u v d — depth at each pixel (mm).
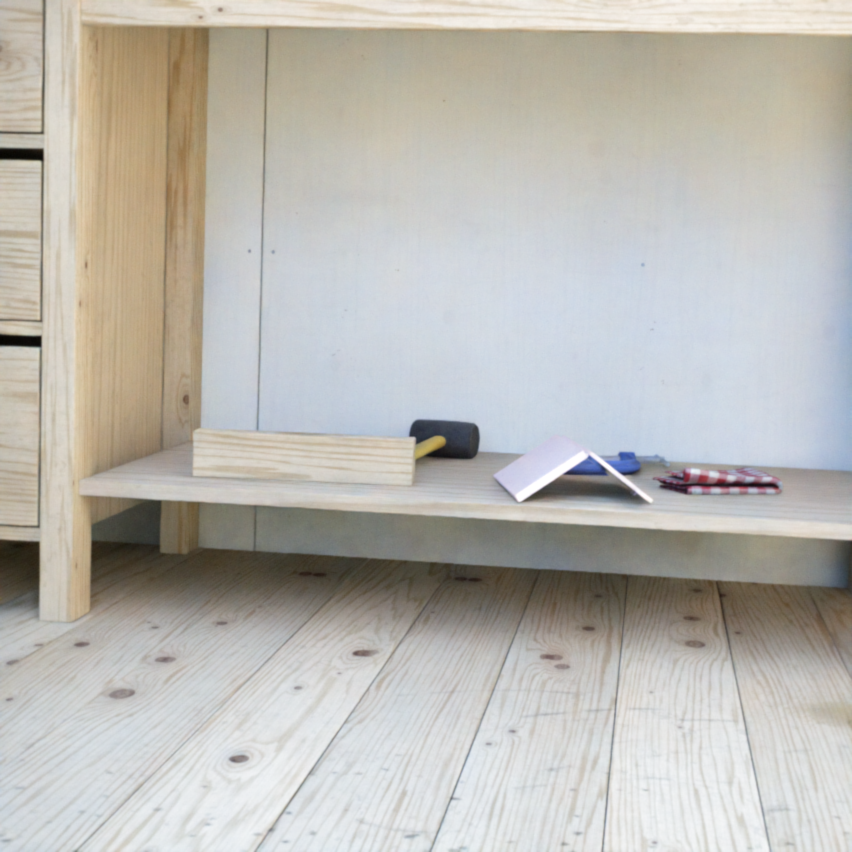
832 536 1907
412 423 2425
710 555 2489
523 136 2469
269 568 2453
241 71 2525
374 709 1697
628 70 2435
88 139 2017
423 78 2483
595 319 2480
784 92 2403
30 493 2035
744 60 2408
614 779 1490
